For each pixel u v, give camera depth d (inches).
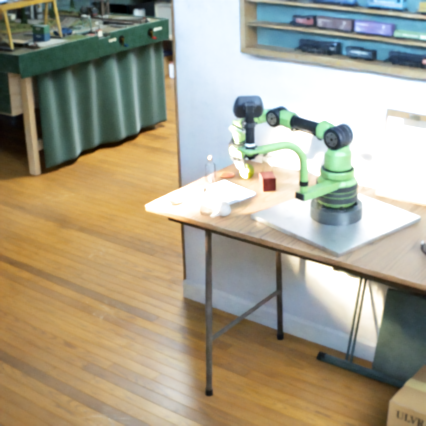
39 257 167.26
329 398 119.82
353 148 118.20
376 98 113.07
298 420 115.11
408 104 110.29
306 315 134.40
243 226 105.98
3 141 242.76
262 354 131.75
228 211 108.27
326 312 131.56
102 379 125.90
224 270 142.50
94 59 220.04
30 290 153.82
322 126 102.84
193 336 137.49
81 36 217.70
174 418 116.34
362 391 121.11
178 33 131.05
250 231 104.46
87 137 225.71
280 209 109.22
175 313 144.87
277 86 122.76
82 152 230.19
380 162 113.96
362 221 104.84
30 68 200.23
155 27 234.78
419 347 117.24
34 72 201.62
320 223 104.57
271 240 101.79
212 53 128.20
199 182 121.24
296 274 132.80
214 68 128.97
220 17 124.85
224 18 124.45
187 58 131.67
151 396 121.54
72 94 215.83
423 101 108.72
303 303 133.93
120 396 121.61
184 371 127.71
